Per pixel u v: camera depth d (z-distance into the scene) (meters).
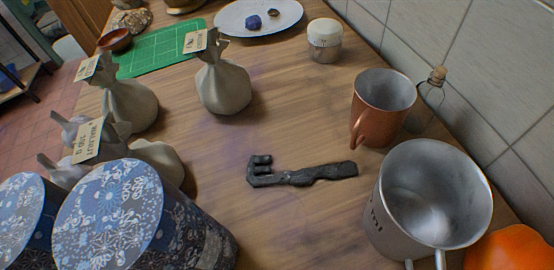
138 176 0.127
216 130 0.326
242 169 0.291
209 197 0.270
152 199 0.119
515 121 0.244
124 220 0.112
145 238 0.107
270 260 0.233
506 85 0.240
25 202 0.115
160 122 0.336
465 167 0.192
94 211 0.114
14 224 0.106
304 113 0.342
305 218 0.257
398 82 0.286
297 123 0.331
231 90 0.303
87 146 0.179
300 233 0.248
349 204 0.266
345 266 0.229
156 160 0.233
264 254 0.236
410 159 0.222
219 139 0.317
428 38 0.327
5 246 0.099
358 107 0.266
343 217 0.258
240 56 0.422
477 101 0.287
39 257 0.109
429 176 0.235
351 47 0.436
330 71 0.395
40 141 1.388
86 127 0.191
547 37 0.180
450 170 0.209
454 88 0.316
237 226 0.252
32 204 0.114
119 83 0.282
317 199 0.269
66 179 0.240
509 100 0.243
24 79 1.548
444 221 0.231
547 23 0.175
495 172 0.294
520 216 0.272
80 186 0.122
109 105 0.280
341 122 0.332
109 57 0.261
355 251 0.237
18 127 1.476
